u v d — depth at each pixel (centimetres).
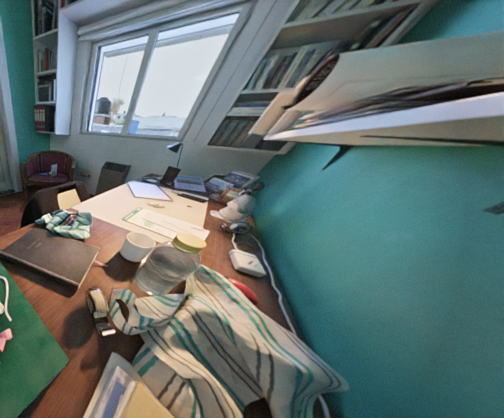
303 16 77.6
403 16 64.2
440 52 20.6
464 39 20.1
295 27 79.6
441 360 19.7
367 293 29.2
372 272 30.4
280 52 97.8
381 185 38.7
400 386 21.0
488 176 25.3
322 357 29.2
